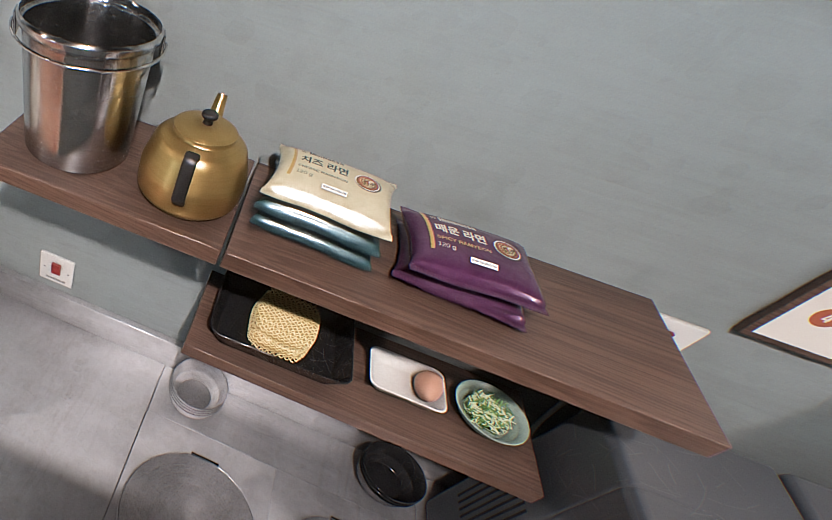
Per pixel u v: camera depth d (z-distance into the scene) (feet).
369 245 2.054
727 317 2.258
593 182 2.124
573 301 2.221
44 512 3.109
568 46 1.876
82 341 4.039
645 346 2.086
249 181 2.745
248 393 3.818
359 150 2.413
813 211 1.908
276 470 3.517
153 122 2.741
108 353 3.996
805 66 1.677
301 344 2.674
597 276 2.361
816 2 1.581
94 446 3.449
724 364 2.394
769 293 2.136
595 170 2.094
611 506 2.188
